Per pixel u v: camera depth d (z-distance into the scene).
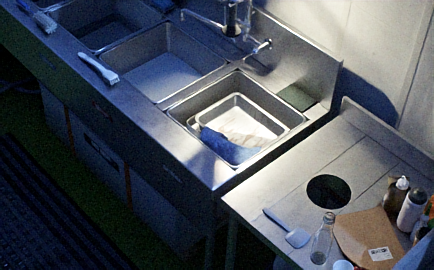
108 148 3.189
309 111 2.689
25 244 3.236
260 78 2.822
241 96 2.846
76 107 3.014
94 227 3.330
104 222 3.365
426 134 2.498
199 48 3.003
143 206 3.205
